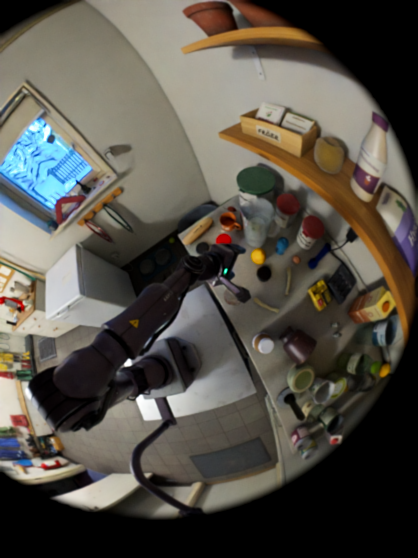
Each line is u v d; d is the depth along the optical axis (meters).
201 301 0.657
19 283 1.371
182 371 0.444
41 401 0.080
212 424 0.802
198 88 0.482
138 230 1.635
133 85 0.638
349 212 0.136
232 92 0.360
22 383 1.616
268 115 0.259
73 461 0.775
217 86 0.387
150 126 0.907
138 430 1.004
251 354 0.406
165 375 0.403
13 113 0.469
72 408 0.085
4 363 1.748
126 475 0.537
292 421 0.179
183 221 1.686
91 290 1.161
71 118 0.678
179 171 1.277
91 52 0.358
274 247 0.516
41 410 0.074
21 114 0.508
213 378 0.482
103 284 1.353
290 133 0.202
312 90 0.103
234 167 0.805
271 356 0.367
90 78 0.513
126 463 0.721
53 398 0.086
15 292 1.559
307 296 0.381
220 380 0.466
